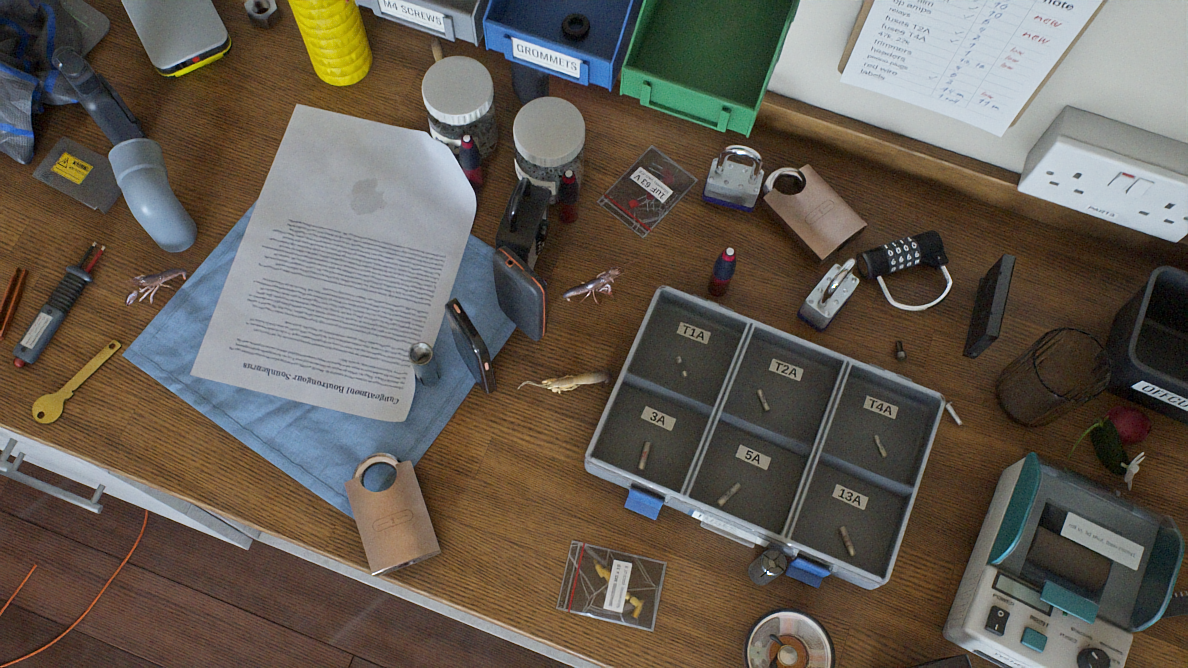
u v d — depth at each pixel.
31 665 1.758
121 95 1.095
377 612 1.797
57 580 1.804
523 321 0.979
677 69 0.843
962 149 1.033
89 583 1.804
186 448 0.971
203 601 1.797
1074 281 1.044
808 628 0.928
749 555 0.948
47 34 1.058
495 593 0.933
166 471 0.964
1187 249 1.018
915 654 0.922
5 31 1.090
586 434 0.983
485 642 1.784
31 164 1.066
